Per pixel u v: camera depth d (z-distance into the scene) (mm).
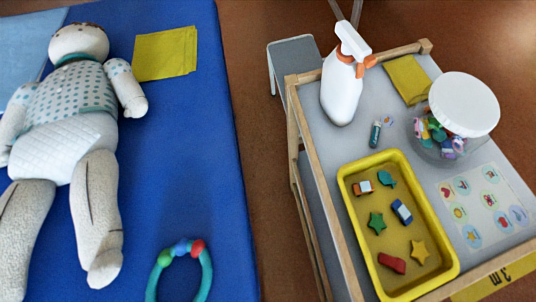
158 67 683
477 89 505
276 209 1160
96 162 474
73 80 555
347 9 1981
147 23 784
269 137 1360
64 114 508
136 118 600
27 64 680
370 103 643
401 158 531
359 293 407
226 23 1854
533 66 1697
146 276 434
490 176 544
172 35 753
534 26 1927
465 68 1672
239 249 458
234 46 1728
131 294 421
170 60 698
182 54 712
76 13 801
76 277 432
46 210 455
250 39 1770
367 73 697
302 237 1100
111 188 460
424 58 734
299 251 1071
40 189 455
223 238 467
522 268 1064
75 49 616
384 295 403
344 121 584
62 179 484
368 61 429
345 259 431
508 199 520
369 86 673
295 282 1013
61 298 417
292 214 1150
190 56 711
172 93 642
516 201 518
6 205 426
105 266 396
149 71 675
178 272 438
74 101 526
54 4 1919
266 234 1102
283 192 1202
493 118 468
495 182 538
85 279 431
